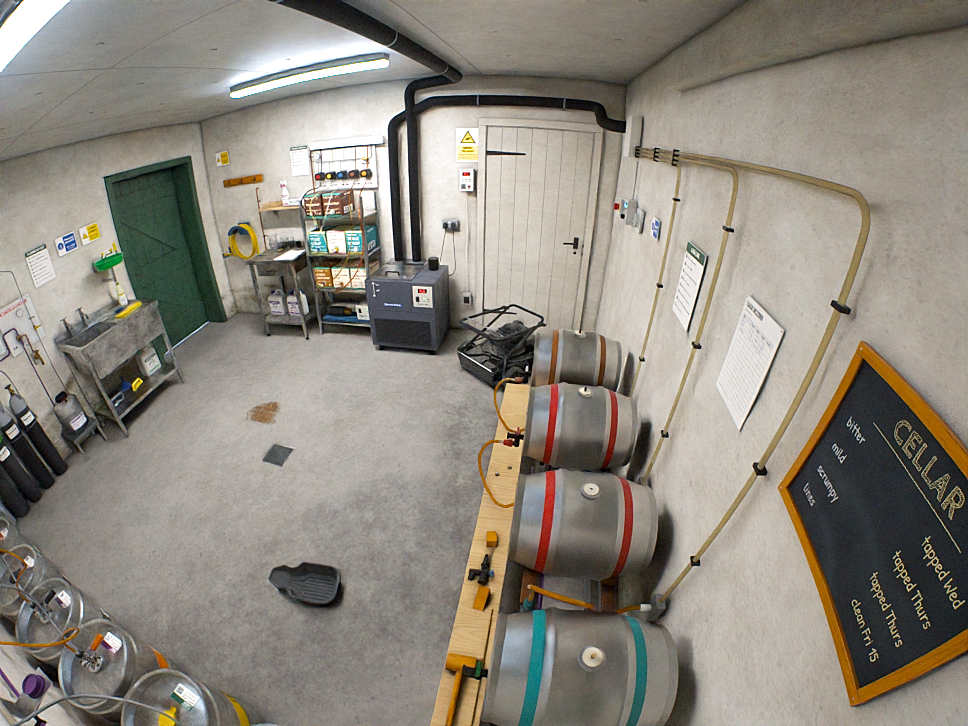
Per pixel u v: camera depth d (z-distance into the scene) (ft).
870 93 1.190
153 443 7.841
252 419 8.930
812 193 1.945
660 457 4.994
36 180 4.871
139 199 9.055
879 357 1.348
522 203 10.549
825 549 1.546
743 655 2.032
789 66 1.897
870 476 1.331
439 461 8.132
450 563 6.121
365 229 10.835
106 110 4.401
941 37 0.606
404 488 7.473
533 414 5.502
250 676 4.027
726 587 2.603
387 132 9.566
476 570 5.049
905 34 0.785
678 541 3.807
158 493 6.598
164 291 11.102
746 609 2.215
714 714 2.041
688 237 4.527
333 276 11.615
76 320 7.072
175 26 2.408
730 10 2.493
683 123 4.463
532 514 3.979
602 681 2.389
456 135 9.696
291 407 9.438
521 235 11.088
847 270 1.677
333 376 10.675
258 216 11.878
